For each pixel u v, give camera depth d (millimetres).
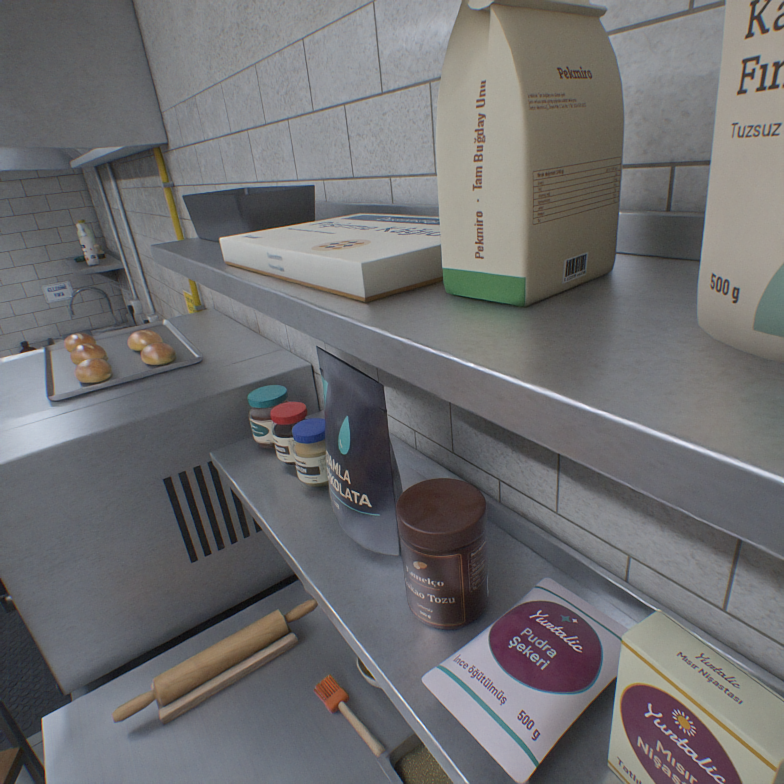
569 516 638
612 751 440
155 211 1996
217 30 1029
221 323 1547
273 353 1255
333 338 388
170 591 1131
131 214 2433
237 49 983
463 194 342
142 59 1458
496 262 339
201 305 1812
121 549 1042
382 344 331
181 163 1515
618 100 349
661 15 387
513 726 458
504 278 340
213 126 1211
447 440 811
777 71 202
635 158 436
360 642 593
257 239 555
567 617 546
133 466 1008
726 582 490
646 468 196
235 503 1159
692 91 386
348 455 679
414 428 884
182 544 1115
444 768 485
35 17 1309
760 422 186
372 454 649
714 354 244
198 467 1084
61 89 1378
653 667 368
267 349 1286
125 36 1422
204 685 1021
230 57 1019
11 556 931
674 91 396
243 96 1026
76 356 1272
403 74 634
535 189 309
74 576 1005
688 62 382
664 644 376
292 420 905
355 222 610
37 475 917
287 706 989
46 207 3340
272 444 1006
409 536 559
